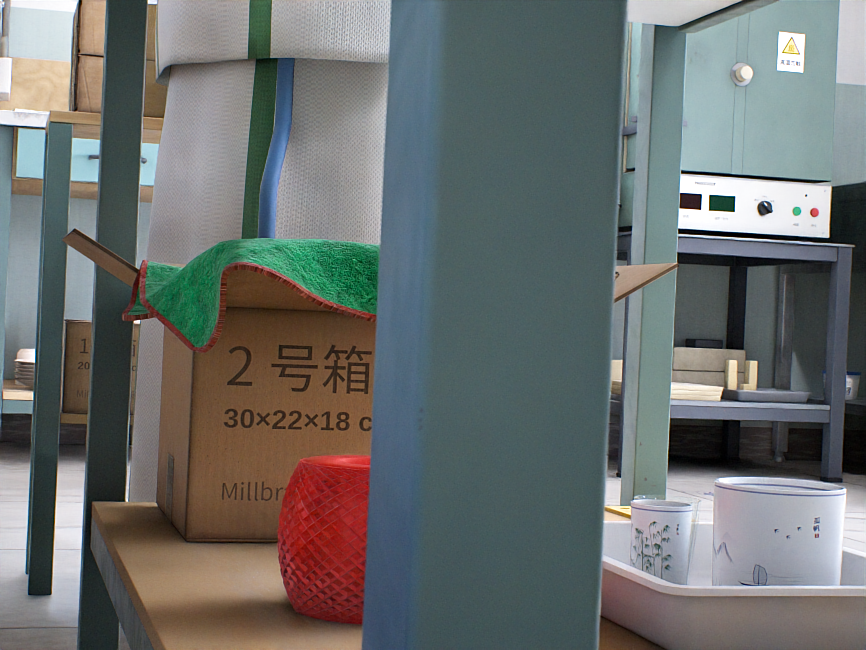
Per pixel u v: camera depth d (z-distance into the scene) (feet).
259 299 3.879
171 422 4.283
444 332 0.755
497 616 0.764
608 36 0.775
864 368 16.110
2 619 6.168
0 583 6.953
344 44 5.433
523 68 0.764
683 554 3.210
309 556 2.965
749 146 13.704
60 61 13.894
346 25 5.434
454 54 0.755
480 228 0.759
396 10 0.828
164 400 4.475
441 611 0.757
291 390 3.960
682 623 2.775
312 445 3.976
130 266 3.875
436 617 0.756
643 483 5.106
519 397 0.766
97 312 4.646
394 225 0.812
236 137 5.558
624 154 13.736
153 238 5.907
